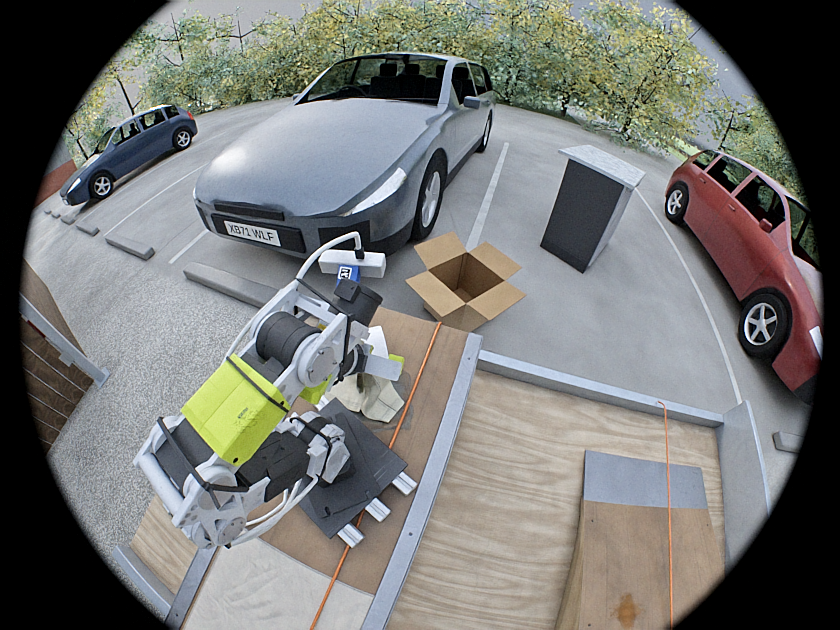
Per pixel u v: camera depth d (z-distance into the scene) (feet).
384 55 9.189
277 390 0.694
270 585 1.064
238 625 0.826
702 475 2.092
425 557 1.860
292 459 0.962
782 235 4.000
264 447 0.948
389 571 1.229
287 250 5.139
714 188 7.059
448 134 6.142
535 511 2.123
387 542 1.360
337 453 1.210
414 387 2.068
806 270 3.417
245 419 0.617
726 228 6.452
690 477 2.089
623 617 1.071
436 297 4.562
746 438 1.856
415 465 1.707
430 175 5.837
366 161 4.577
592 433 2.626
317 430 1.161
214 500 0.445
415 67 10.629
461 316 4.767
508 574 1.735
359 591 1.129
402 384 2.100
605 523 1.851
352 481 1.474
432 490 1.592
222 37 52.413
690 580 1.155
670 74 17.736
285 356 0.752
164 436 0.529
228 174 4.848
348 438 1.652
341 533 1.294
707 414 2.449
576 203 5.966
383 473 1.548
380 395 1.984
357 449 1.610
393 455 1.628
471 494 2.257
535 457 2.485
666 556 1.434
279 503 1.442
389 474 1.547
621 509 1.953
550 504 2.157
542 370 2.935
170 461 0.499
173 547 1.493
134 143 12.143
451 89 6.321
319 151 4.770
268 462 0.883
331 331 0.810
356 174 4.420
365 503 1.416
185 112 15.322
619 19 32.677
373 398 1.823
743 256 5.586
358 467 1.535
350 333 0.920
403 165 4.668
